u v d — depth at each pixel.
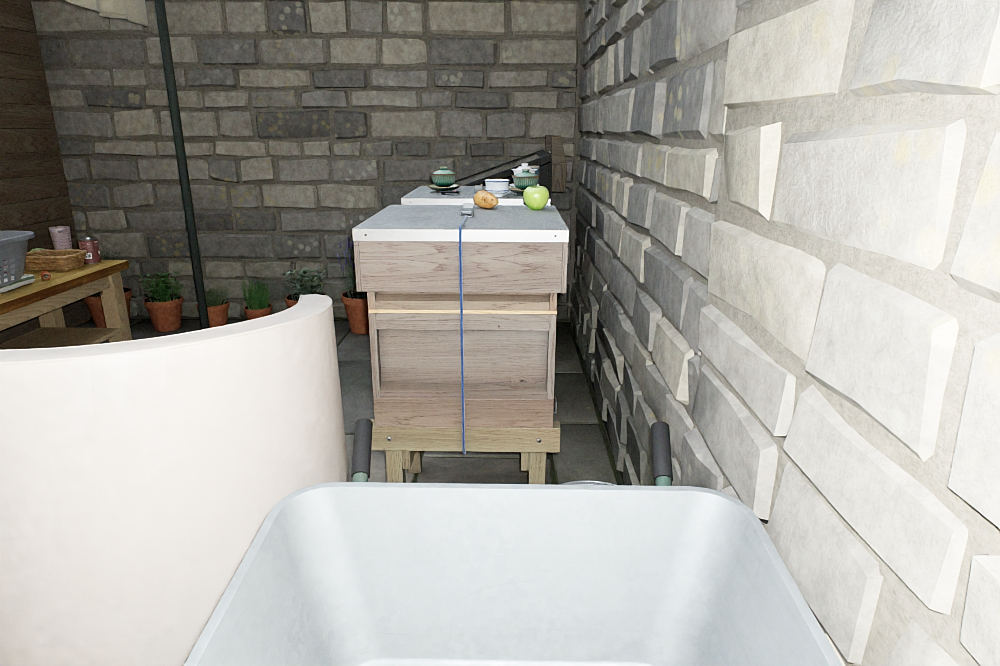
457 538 0.863
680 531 0.857
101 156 3.559
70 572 1.005
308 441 1.233
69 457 0.955
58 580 1.005
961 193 0.509
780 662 0.668
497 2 3.277
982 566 0.453
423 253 1.496
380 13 3.309
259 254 3.698
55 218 3.479
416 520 0.861
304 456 1.225
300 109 3.466
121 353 0.944
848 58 0.680
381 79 3.400
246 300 3.524
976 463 0.469
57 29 3.347
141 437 0.987
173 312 3.561
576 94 3.419
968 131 0.501
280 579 0.773
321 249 3.696
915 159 0.554
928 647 0.536
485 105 3.422
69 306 3.596
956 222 0.514
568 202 3.573
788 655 0.659
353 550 0.867
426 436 1.661
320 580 0.848
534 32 3.323
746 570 0.775
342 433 1.418
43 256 2.690
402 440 1.666
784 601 0.689
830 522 0.698
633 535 0.858
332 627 0.850
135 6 2.683
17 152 3.207
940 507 0.527
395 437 1.664
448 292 1.569
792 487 0.791
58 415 0.935
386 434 1.661
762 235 0.907
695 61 1.329
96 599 1.026
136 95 3.454
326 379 1.294
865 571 0.620
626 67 2.065
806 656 0.632
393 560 0.867
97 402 0.947
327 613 0.848
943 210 0.524
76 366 0.924
